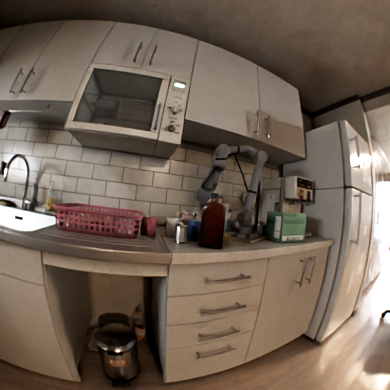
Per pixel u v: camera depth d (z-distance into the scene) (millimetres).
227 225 1165
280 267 721
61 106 640
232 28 874
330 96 1355
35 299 332
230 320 608
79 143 886
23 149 716
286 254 694
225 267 609
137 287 986
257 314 669
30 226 653
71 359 375
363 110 1180
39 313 328
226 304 604
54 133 814
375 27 419
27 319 297
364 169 976
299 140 1177
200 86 877
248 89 1012
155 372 585
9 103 477
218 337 536
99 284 891
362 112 1153
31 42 456
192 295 556
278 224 813
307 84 1301
